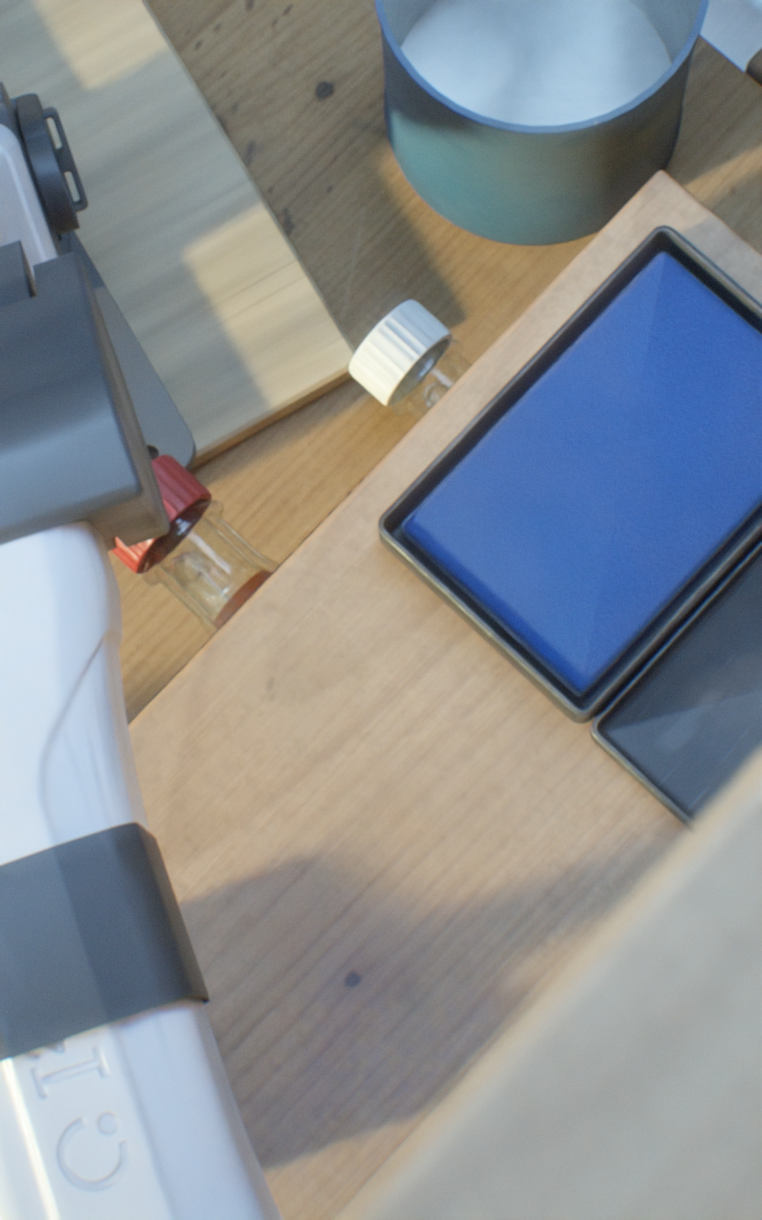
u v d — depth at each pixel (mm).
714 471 764
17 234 827
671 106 949
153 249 1010
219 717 771
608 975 154
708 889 155
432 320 954
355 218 1023
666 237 783
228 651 776
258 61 1041
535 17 1033
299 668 773
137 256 1010
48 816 545
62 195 883
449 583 772
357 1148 741
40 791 545
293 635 775
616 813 757
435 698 768
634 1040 154
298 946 755
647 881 157
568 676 754
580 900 753
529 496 766
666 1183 152
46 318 599
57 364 569
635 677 757
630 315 776
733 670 762
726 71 1027
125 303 1006
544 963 749
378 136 1030
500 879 755
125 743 577
